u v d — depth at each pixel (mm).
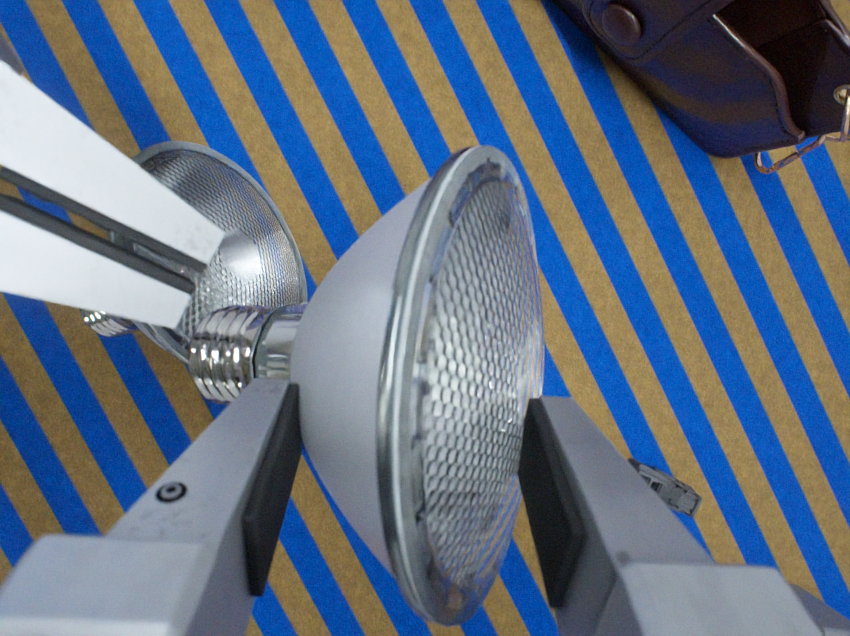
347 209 250
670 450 264
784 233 264
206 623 55
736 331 265
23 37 238
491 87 252
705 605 55
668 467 265
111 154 82
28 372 243
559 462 85
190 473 72
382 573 257
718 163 261
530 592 262
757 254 264
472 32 251
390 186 251
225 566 64
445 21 250
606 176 257
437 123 251
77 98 240
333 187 249
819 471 270
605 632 62
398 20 248
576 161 256
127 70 241
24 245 78
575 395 260
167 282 90
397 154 251
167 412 248
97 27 240
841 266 267
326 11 246
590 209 258
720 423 266
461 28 251
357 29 247
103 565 53
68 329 244
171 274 90
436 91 251
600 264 259
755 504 268
